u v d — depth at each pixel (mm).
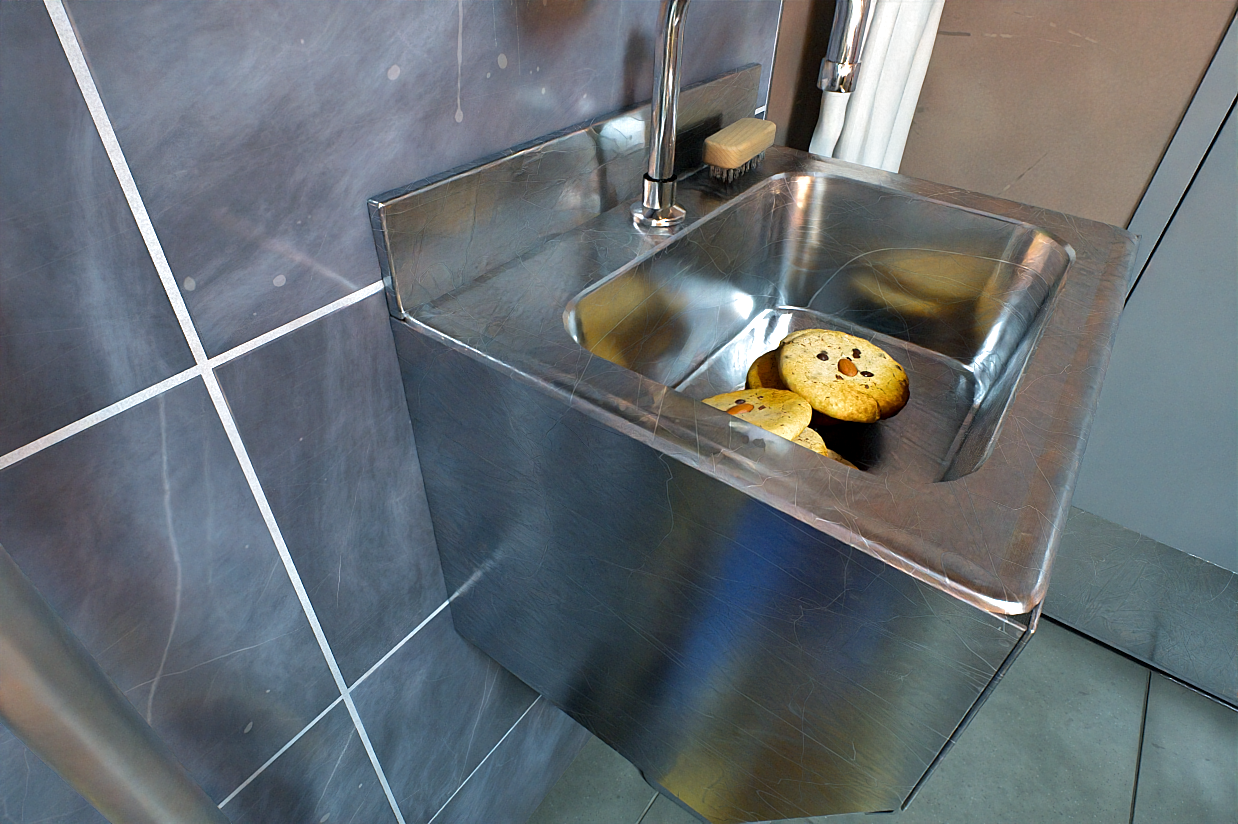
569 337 391
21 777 330
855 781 360
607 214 528
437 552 545
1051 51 862
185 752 410
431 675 611
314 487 414
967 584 260
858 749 345
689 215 533
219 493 361
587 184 497
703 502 321
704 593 357
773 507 295
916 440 532
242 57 287
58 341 272
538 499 410
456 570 541
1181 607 1117
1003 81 909
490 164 412
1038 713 1137
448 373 400
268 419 368
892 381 526
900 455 518
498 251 448
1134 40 809
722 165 573
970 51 914
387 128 358
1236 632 1083
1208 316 902
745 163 631
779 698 364
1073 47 847
